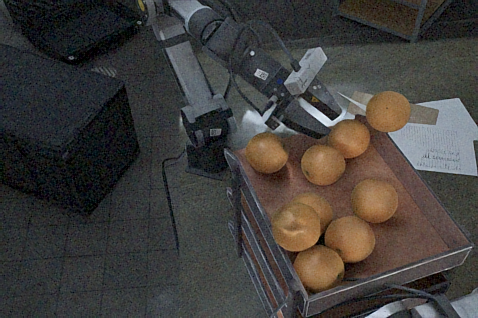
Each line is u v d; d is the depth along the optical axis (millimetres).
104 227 2149
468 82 1443
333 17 3060
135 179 2307
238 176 893
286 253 777
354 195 847
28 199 2244
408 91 1422
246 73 900
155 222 2161
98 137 2066
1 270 2028
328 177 879
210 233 1141
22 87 2068
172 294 1956
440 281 892
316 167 875
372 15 2959
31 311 1919
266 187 919
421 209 884
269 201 900
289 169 945
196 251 1112
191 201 1196
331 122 1351
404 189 913
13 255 2070
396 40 2915
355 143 910
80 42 2906
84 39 2923
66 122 1942
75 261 2049
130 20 2996
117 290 1969
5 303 1940
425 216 876
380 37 2934
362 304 901
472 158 1267
